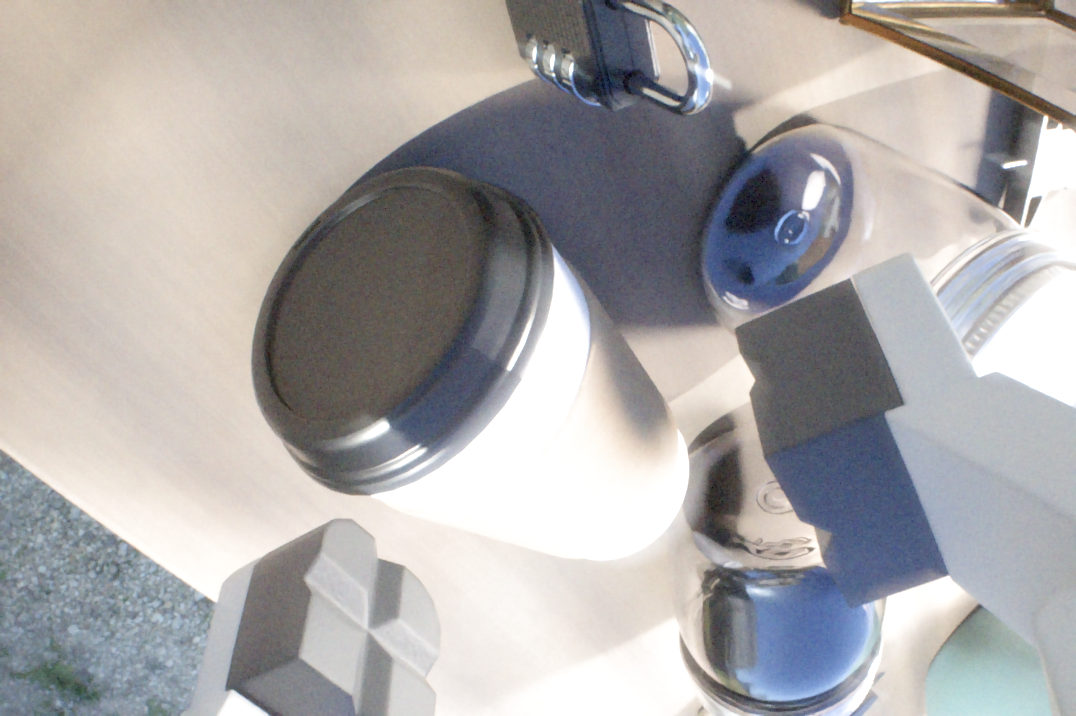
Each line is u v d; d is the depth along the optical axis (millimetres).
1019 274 179
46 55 112
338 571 79
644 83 150
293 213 170
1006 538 52
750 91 212
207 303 172
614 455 194
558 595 314
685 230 235
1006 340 179
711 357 277
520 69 175
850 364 59
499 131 184
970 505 53
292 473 217
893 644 530
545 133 191
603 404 182
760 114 220
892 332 58
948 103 252
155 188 146
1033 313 178
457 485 169
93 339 159
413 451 154
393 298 156
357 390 155
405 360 151
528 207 161
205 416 190
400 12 150
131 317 162
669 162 216
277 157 159
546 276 155
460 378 148
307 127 158
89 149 131
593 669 359
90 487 181
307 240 166
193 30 128
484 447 161
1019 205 290
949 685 558
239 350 185
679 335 263
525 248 154
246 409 196
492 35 165
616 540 224
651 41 150
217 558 219
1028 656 518
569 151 198
